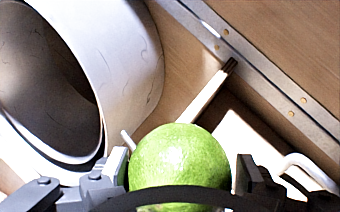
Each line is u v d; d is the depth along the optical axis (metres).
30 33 0.501
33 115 0.498
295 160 0.357
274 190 0.157
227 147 0.372
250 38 0.375
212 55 0.406
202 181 0.180
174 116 0.476
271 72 0.378
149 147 0.189
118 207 0.082
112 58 0.374
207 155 0.186
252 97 0.404
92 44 0.360
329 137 0.375
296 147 0.404
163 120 0.489
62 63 0.529
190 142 0.186
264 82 0.387
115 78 0.376
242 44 0.381
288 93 0.379
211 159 0.186
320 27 0.335
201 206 0.180
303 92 0.370
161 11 0.415
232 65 0.387
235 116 0.397
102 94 0.362
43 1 0.353
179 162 0.180
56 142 0.485
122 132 0.392
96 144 0.420
